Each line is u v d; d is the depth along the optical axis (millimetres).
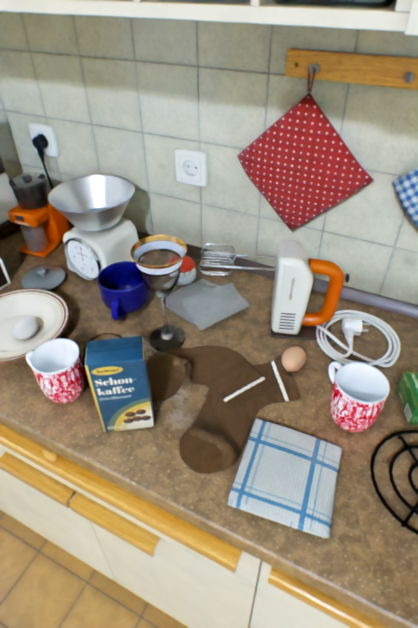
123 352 645
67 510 1021
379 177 821
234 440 719
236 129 897
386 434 726
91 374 639
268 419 754
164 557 885
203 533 684
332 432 731
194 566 830
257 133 882
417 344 884
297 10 459
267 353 873
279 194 895
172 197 1079
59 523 1140
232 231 1056
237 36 790
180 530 689
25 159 1243
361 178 803
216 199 1022
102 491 740
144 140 1018
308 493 638
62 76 1017
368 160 813
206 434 705
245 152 886
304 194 866
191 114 924
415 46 679
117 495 734
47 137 1136
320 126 776
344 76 736
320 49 742
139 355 640
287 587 600
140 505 721
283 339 903
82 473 766
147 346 894
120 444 721
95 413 770
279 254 805
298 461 678
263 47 781
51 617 1270
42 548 1417
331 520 613
